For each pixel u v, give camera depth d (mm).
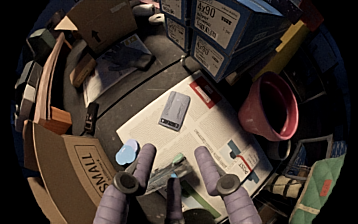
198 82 285
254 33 84
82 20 147
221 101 272
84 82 289
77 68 261
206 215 165
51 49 160
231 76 220
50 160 54
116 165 227
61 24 104
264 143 242
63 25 113
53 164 57
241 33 77
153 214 192
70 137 138
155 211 196
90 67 282
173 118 255
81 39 386
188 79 287
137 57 295
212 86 282
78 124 251
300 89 996
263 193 805
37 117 92
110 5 180
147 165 62
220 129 254
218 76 174
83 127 249
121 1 194
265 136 151
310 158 834
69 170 88
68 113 248
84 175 118
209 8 80
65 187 55
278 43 255
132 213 188
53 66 185
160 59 305
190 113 263
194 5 91
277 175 413
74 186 76
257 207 749
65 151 104
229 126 255
